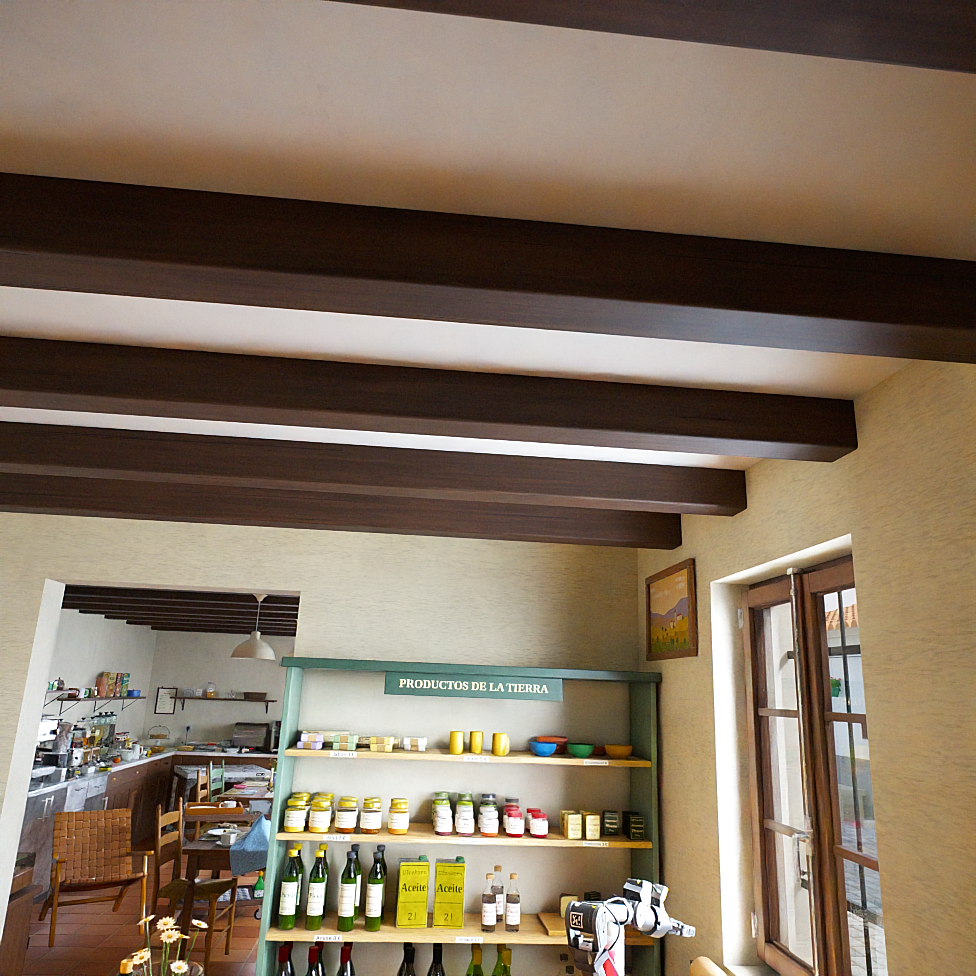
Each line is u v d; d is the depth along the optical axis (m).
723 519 2.638
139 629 9.451
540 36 0.873
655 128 1.008
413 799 3.262
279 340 1.675
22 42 0.910
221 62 0.927
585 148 1.050
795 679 2.257
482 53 0.900
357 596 3.475
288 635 9.997
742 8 0.670
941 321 1.237
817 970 2.006
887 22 0.678
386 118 1.008
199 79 0.955
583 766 3.363
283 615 7.260
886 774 1.653
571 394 1.805
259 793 7.091
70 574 3.375
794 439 1.831
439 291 1.189
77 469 2.304
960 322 1.239
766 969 2.381
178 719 9.853
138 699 9.570
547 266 1.193
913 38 0.694
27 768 3.305
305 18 0.862
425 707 3.362
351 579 3.491
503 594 3.538
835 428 1.848
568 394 1.804
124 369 1.716
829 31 0.690
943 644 1.506
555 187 1.134
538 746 3.119
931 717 1.526
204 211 1.160
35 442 2.285
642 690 3.269
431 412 1.760
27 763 3.302
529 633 3.503
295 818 2.927
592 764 3.069
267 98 0.982
